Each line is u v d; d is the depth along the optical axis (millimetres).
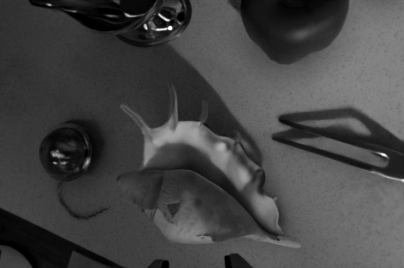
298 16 261
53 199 384
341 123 313
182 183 280
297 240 313
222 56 349
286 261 314
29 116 404
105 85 381
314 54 326
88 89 386
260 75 337
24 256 1405
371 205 300
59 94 396
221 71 348
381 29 312
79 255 589
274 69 334
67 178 354
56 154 333
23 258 1401
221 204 283
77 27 399
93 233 367
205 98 350
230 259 127
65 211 379
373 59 312
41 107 401
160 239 347
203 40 356
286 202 319
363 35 316
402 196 295
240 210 292
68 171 343
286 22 263
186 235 277
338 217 306
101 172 372
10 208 398
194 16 362
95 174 374
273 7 271
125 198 362
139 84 370
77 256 590
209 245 334
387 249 294
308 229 312
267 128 330
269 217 305
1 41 426
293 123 320
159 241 347
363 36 316
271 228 305
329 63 321
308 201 314
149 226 352
